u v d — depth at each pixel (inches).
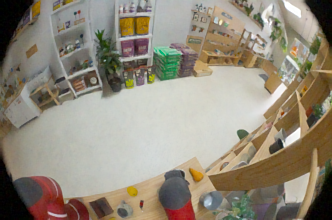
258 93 116.16
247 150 33.03
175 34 87.48
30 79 32.13
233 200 32.51
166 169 50.71
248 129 74.32
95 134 55.15
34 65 30.65
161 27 76.28
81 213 10.89
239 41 125.90
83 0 22.13
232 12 79.41
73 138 49.44
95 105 67.85
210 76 113.18
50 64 44.14
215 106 84.29
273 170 10.67
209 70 109.23
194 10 66.91
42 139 39.05
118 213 14.38
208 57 122.43
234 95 99.39
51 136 43.95
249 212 6.27
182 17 74.21
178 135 64.13
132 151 53.90
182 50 82.13
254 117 84.58
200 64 114.55
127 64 76.26
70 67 57.05
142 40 66.15
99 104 68.98
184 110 76.82
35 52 25.03
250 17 89.19
